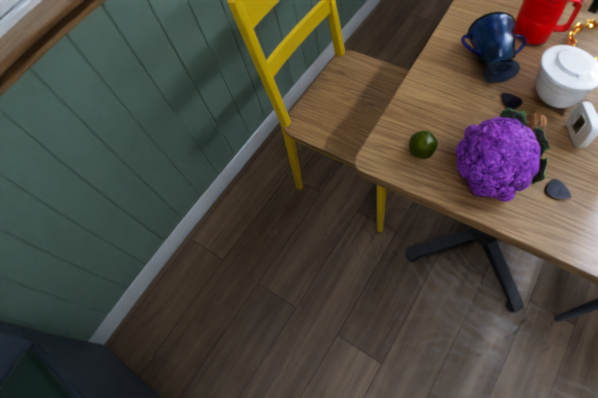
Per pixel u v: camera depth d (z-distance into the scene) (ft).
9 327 2.900
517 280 4.208
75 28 2.489
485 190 1.911
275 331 4.219
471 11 2.816
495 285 4.211
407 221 4.686
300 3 4.745
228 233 4.853
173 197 4.333
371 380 3.884
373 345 4.048
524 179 1.805
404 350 3.992
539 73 2.193
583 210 1.974
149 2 2.926
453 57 2.594
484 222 2.003
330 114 3.699
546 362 3.766
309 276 4.479
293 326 4.226
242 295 4.451
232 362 4.101
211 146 4.523
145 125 3.505
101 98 2.957
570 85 2.018
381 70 3.910
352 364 3.978
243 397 3.919
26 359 2.808
